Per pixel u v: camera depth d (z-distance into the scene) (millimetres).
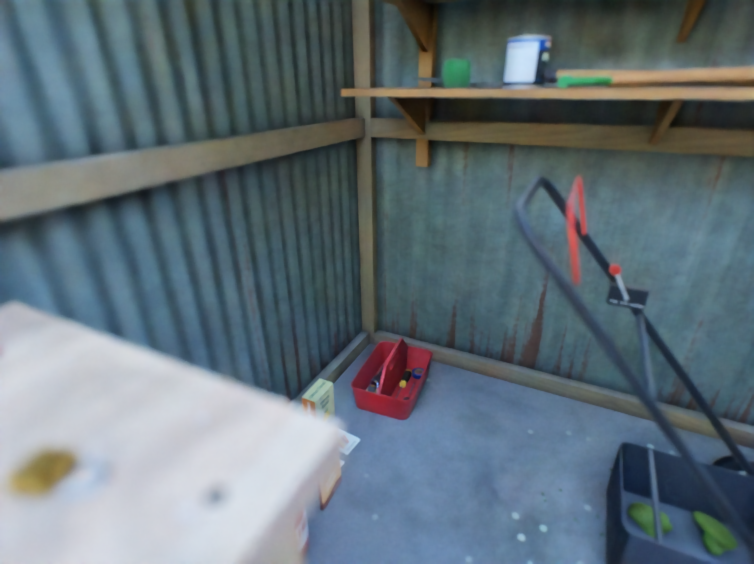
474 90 1059
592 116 1348
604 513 1277
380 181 1785
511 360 1846
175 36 936
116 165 813
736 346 1437
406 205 1771
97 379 497
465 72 1129
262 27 1159
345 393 1777
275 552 355
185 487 363
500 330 1816
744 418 1511
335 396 1761
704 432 1549
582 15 1259
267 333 1444
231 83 1100
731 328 1418
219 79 1050
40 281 778
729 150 1192
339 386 1819
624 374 798
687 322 1477
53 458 366
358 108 1635
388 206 1808
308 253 1554
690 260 1388
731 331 1424
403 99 1334
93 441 410
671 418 1583
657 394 1631
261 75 1174
